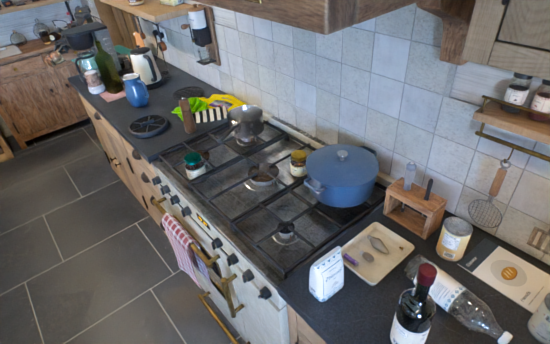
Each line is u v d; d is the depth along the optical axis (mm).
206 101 1990
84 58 2253
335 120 1427
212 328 1904
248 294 1295
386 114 1213
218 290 1669
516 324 882
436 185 1182
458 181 1110
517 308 913
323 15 542
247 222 1284
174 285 2138
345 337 890
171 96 2086
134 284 2167
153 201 1647
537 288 948
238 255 1202
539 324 829
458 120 1019
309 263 1075
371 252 1086
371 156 1265
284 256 1151
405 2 645
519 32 535
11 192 2998
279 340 1248
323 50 1306
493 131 955
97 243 2460
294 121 1651
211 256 1474
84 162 3269
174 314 1987
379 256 1072
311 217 1278
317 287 939
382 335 887
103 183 2994
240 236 1234
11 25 3391
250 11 676
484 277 986
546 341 832
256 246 1141
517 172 954
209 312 1980
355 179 1169
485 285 971
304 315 955
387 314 929
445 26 871
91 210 2735
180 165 1596
